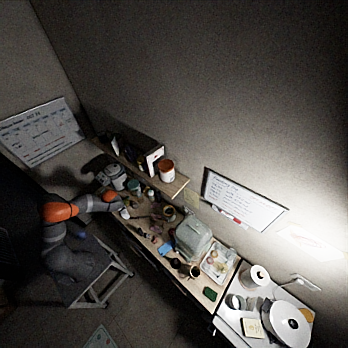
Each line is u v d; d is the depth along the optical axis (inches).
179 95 27.80
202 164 35.24
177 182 42.05
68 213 35.81
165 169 38.48
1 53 42.50
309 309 40.85
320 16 13.08
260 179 27.17
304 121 18.11
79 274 48.51
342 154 17.63
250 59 17.95
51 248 40.81
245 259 49.79
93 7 28.68
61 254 40.58
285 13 14.22
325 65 14.51
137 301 70.83
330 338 44.34
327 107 16.12
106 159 86.32
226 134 26.22
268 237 35.37
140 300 70.97
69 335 65.32
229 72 20.22
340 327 37.94
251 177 28.22
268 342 37.68
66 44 42.88
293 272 37.10
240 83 20.14
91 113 62.07
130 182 66.62
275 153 22.64
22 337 66.15
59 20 38.24
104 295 73.33
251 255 45.62
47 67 50.79
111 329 65.45
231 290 44.79
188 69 23.70
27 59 46.64
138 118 41.35
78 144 70.42
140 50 27.51
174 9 20.03
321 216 23.81
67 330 66.40
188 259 48.75
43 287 77.58
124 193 70.30
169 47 23.59
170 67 25.57
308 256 30.69
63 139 64.19
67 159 69.78
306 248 29.66
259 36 16.28
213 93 23.38
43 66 49.96
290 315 35.46
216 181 34.96
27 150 56.64
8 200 116.54
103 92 45.38
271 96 18.77
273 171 24.59
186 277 47.77
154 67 27.73
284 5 13.98
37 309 72.00
